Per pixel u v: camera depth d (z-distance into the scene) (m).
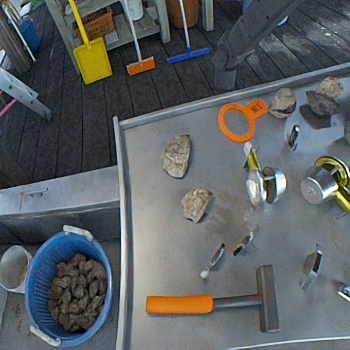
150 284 0.308
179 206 0.329
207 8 1.041
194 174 0.329
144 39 1.684
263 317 0.129
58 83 2.248
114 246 1.110
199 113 0.364
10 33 2.544
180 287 0.267
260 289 0.150
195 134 0.356
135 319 0.297
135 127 0.480
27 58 2.817
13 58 2.797
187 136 0.356
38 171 1.808
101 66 1.758
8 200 1.201
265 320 0.124
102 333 0.917
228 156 0.281
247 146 0.229
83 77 1.866
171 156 0.358
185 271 0.273
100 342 0.899
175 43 1.397
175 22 1.420
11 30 2.560
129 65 1.593
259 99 0.243
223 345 0.168
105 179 0.866
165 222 0.338
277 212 0.168
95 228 1.081
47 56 2.738
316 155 0.124
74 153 1.641
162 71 1.389
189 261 0.274
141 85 1.483
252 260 0.183
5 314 1.342
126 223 0.365
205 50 1.113
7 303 1.378
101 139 1.526
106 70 1.761
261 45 0.739
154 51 1.534
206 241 0.264
